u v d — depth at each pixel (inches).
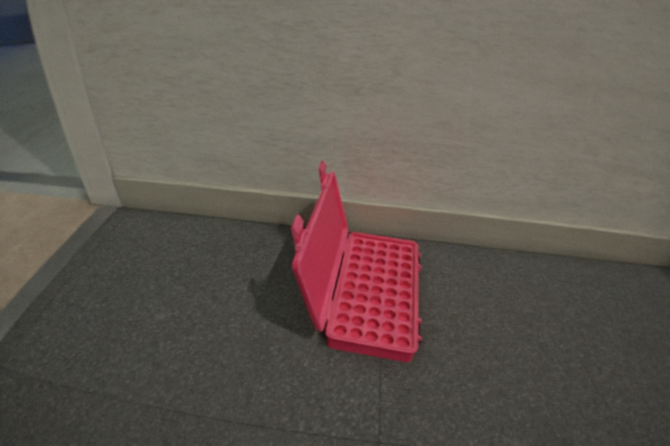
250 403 16.41
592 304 22.25
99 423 14.97
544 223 24.41
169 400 16.19
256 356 18.37
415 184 24.19
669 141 20.04
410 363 18.53
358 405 16.65
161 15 19.14
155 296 21.01
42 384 16.01
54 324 18.82
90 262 22.80
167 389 16.61
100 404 15.66
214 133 23.46
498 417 16.36
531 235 25.13
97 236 24.86
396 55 19.37
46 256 22.92
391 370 18.16
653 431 15.47
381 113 21.48
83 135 23.95
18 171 31.41
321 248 19.64
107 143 24.73
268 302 21.18
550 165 22.22
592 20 16.87
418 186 24.26
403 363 18.51
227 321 19.96
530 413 16.52
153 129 23.71
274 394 16.84
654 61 17.45
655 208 23.03
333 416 16.17
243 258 23.99
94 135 23.87
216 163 24.86
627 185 22.30
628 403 16.80
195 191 25.95
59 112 22.98
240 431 15.37
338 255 22.54
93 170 25.74
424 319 20.82
